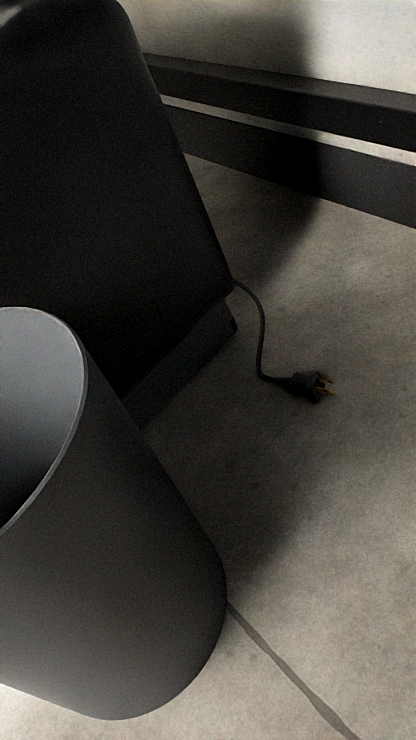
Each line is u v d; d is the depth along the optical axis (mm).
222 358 789
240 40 831
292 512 616
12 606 359
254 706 513
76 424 361
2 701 589
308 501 618
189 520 528
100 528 387
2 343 497
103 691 476
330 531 590
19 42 482
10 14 519
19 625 373
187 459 703
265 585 578
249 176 1049
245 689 524
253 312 826
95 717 541
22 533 337
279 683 518
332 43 710
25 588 357
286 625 548
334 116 714
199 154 1139
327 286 810
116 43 525
